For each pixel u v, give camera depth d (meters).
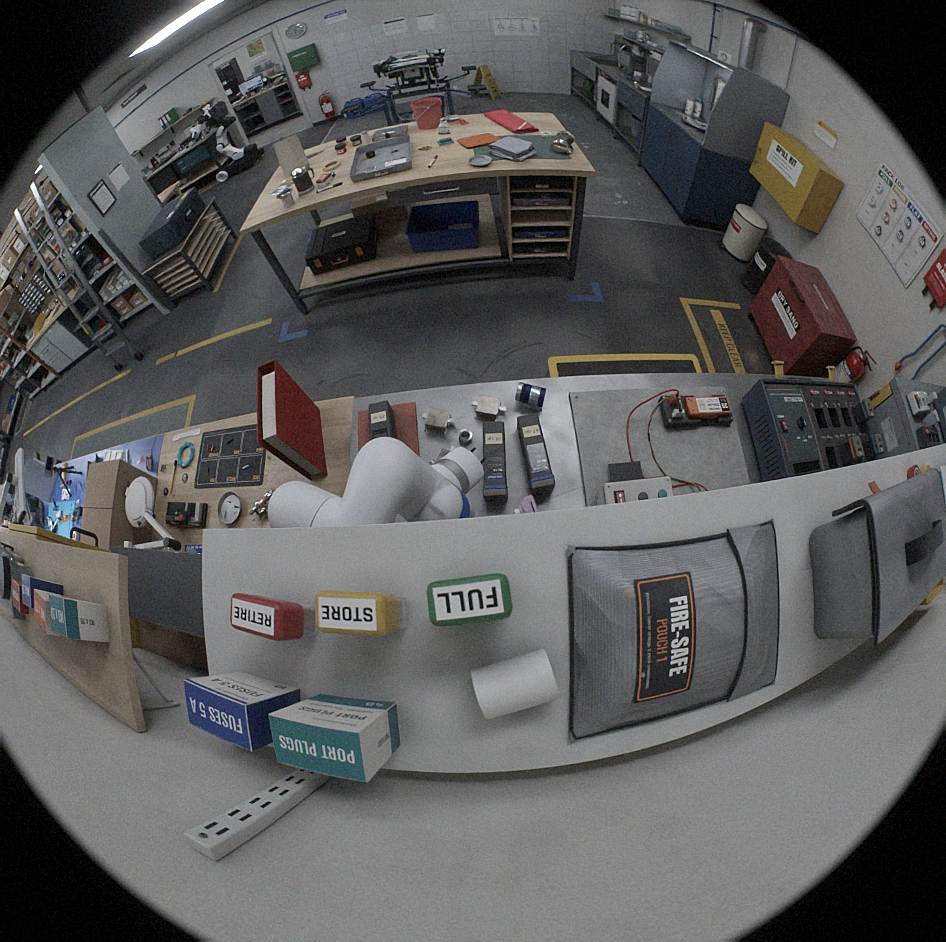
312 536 0.357
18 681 0.127
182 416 2.198
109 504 0.919
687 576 0.291
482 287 2.230
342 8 1.725
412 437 0.971
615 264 2.226
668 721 0.270
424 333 2.157
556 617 0.316
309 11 1.612
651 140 2.171
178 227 1.949
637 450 0.906
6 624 0.251
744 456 0.881
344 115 3.695
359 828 0.190
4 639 0.189
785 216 1.593
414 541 0.348
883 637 0.152
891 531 0.180
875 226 0.752
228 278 2.609
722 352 1.969
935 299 0.484
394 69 2.136
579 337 2.064
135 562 0.542
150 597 0.518
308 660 0.320
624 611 0.290
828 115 0.564
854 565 0.213
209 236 2.492
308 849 0.144
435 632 0.321
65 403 2.634
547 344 2.065
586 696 0.285
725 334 2.007
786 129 1.039
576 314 2.114
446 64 3.028
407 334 2.167
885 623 0.155
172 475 1.181
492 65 3.065
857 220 0.890
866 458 0.697
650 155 2.318
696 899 0.057
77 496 1.245
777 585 0.291
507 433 0.962
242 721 0.216
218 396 2.203
